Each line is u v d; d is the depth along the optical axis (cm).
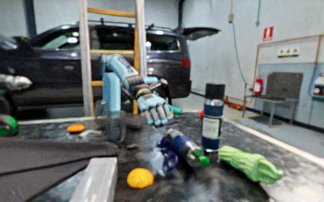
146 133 63.3
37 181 34.6
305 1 292.4
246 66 429.4
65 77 277.8
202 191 33.3
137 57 144.2
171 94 349.5
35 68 261.2
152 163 43.1
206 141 50.0
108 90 91.0
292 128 300.8
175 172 39.5
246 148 52.2
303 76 302.1
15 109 279.2
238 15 447.0
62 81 277.7
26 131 62.6
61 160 41.7
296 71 313.3
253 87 407.5
